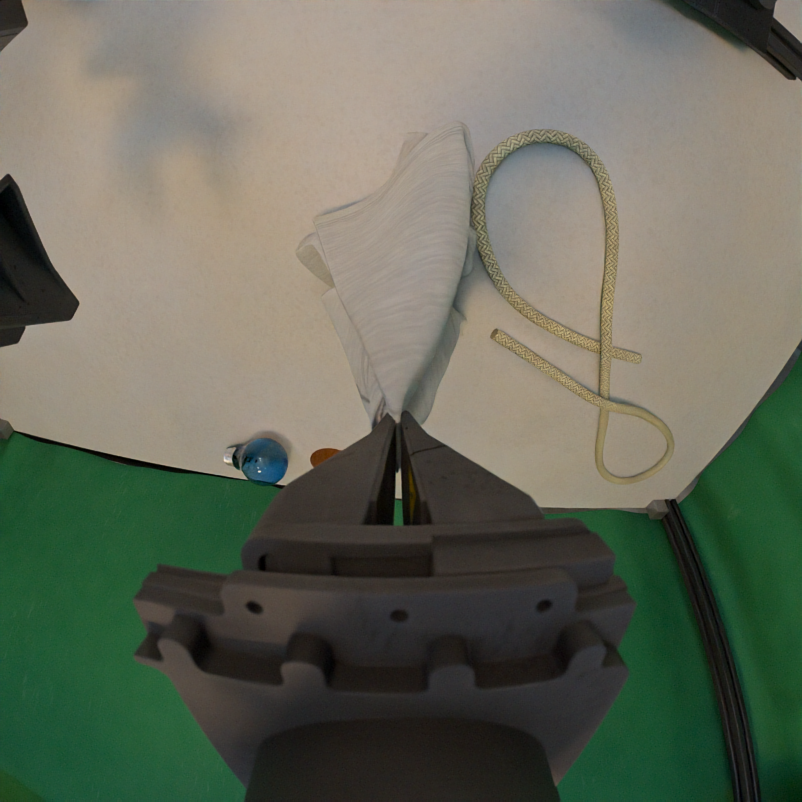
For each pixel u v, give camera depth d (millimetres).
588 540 55
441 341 214
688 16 135
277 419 437
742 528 406
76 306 141
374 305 160
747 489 416
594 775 275
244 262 305
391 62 197
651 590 470
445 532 58
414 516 83
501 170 251
